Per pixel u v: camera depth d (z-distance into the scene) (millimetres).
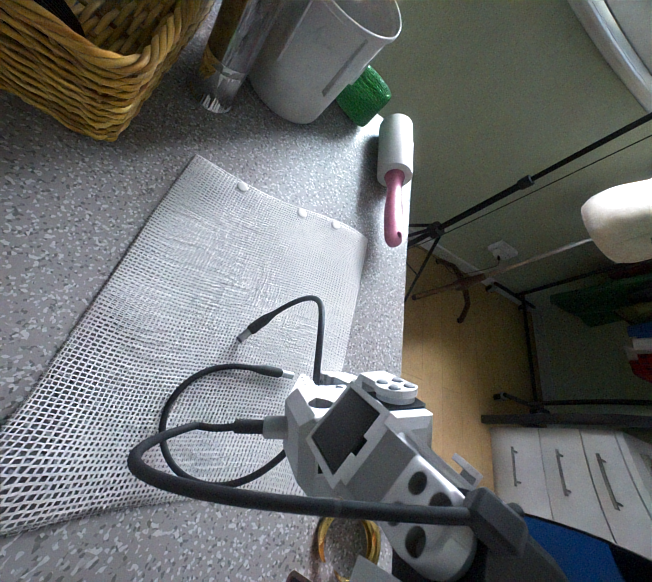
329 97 440
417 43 1160
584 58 1142
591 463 1492
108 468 246
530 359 2100
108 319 275
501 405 2038
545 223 1792
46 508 227
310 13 349
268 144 431
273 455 310
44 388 243
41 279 261
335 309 406
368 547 336
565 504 1513
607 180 1514
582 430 1551
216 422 297
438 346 1890
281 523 301
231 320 327
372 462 109
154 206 326
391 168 506
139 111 340
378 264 476
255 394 323
